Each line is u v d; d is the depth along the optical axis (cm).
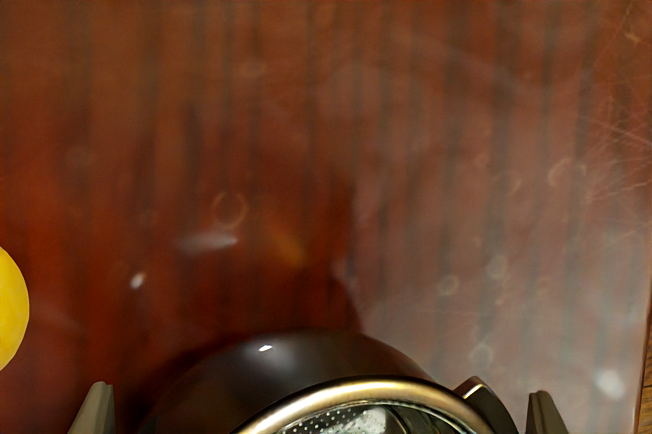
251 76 24.1
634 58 26.2
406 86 25.1
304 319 26.3
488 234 26.8
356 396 23.0
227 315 25.8
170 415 23.8
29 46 22.8
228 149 24.5
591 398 29.1
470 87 25.4
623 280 28.2
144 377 25.8
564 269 27.6
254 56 24.0
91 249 24.5
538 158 26.5
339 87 24.7
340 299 26.4
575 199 27.1
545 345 28.2
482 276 27.1
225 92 24.1
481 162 26.1
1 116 23.1
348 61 24.5
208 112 24.1
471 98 25.5
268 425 22.6
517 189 26.6
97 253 24.6
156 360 25.8
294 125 24.7
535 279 27.5
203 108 24.1
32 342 24.9
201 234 25.0
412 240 26.4
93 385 24.7
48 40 22.8
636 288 28.4
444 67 25.1
